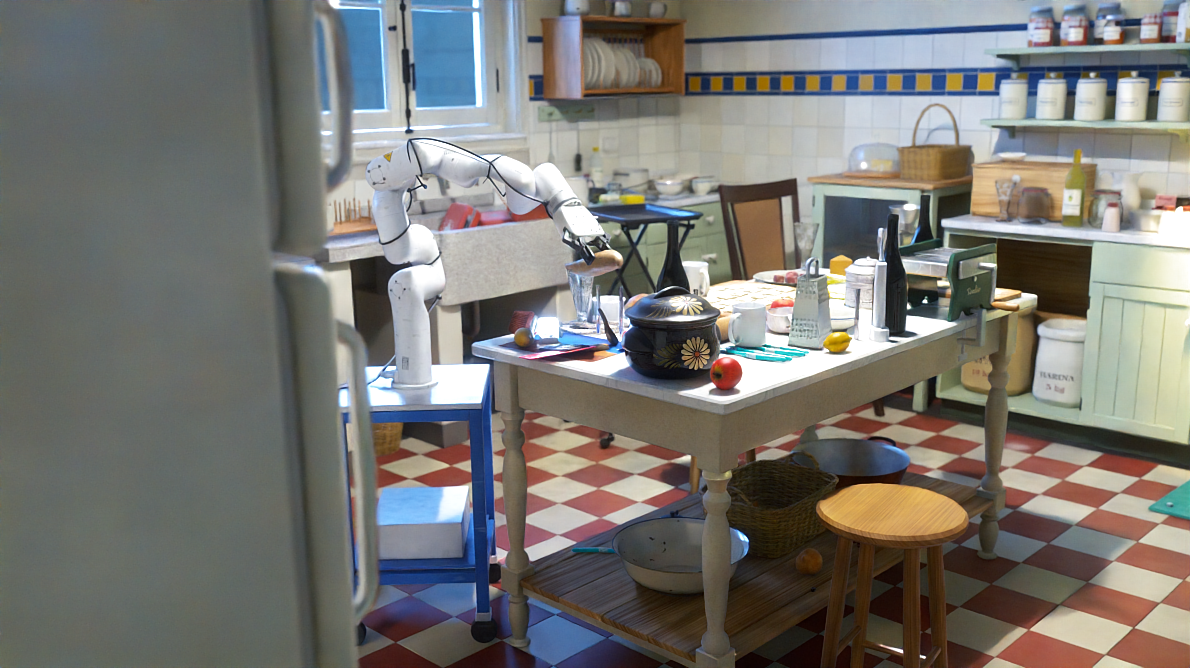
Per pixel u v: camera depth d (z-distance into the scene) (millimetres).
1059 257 4914
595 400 2658
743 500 3343
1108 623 3089
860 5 5404
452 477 4294
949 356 3129
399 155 2836
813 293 2726
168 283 965
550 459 4477
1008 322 3320
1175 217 4161
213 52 964
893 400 5202
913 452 4492
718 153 6129
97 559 955
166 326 969
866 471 3622
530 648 3003
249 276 1018
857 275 3166
